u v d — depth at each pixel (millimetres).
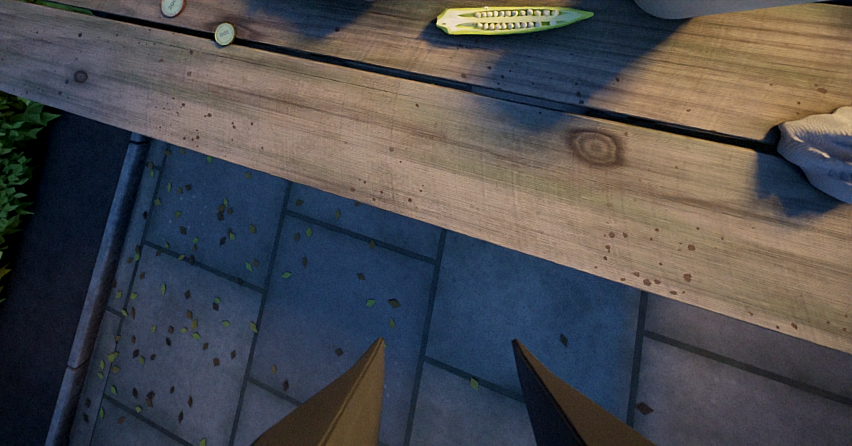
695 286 169
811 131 157
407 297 871
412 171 209
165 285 1033
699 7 155
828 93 168
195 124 250
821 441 660
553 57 199
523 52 204
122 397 1009
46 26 300
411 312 863
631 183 182
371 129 219
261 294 960
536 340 793
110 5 285
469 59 210
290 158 228
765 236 166
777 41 176
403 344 856
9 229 1146
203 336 980
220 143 242
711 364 715
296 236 960
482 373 808
